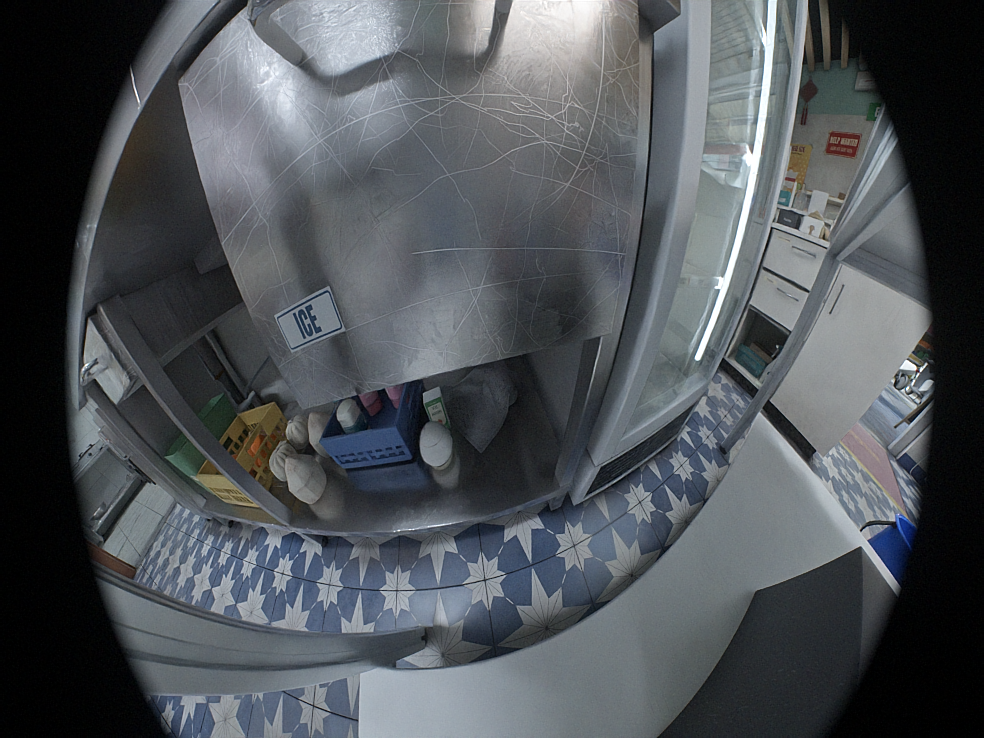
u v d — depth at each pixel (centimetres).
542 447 50.1
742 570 13.2
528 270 13.5
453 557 45.7
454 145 8.4
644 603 18.6
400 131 7.1
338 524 34.0
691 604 15.0
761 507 17.7
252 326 46.9
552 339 17.1
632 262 16.8
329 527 32.9
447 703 12.5
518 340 16.3
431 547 47.5
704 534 21.6
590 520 49.4
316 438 43.1
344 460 43.9
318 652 7.9
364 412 61.4
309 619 24.5
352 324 11.8
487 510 39.5
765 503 17.5
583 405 27.6
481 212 10.8
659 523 42.4
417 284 12.0
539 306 15.2
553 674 15.1
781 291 35.1
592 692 12.1
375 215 9.1
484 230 11.4
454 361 15.8
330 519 34.5
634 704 9.0
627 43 5.2
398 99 6.2
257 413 42.4
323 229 8.2
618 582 35.3
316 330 11.0
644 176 12.2
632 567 36.7
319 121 5.0
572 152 9.6
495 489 43.0
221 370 43.5
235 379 47.7
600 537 45.2
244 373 53.2
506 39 5.4
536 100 7.7
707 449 53.2
